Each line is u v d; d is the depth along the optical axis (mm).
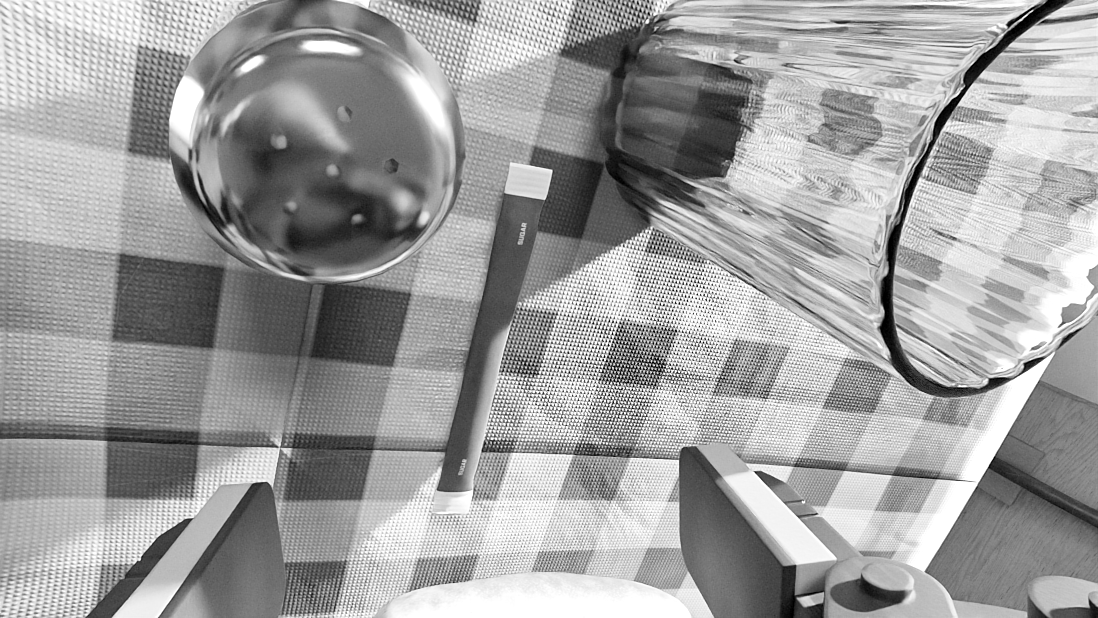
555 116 167
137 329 150
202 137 65
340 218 71
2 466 151
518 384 196
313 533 190
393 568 207
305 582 196
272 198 68
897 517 287
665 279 200
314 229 71
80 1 122
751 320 219
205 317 155
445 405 189
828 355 237
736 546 85
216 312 155
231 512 89
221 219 69
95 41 125
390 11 143
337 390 175
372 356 175
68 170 132
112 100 130
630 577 252
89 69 127
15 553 160
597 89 168
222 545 81
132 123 133
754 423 239
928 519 295
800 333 229
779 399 238
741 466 96
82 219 136
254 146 66
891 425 262
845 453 261
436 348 181
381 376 178
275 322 161
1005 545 1085
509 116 162
